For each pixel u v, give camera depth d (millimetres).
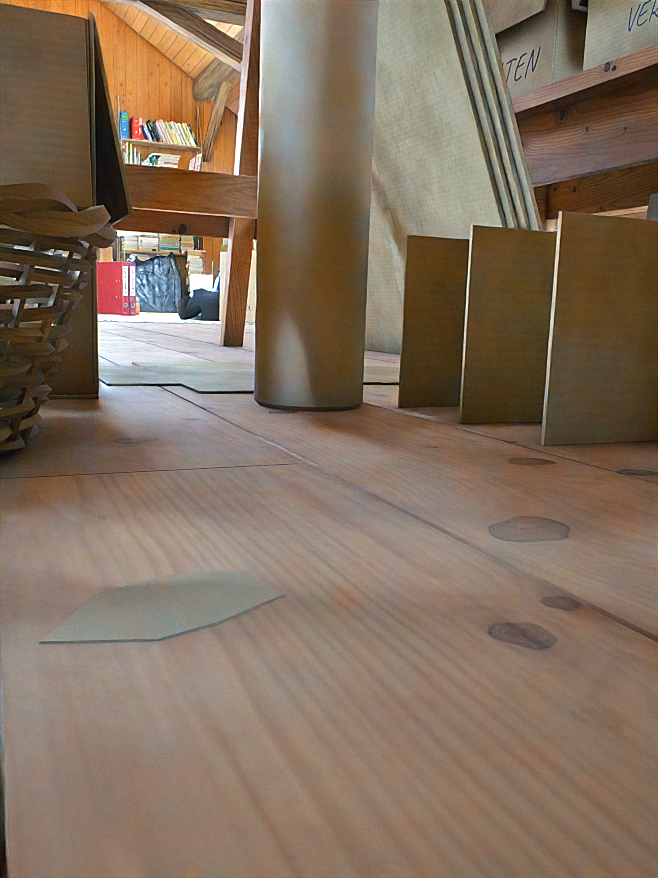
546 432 477
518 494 344
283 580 225
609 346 486
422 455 431
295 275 584
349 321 600
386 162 1203
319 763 135
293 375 596
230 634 187
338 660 175
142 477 353
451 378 660
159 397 659
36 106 567
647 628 199
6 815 119
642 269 486
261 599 208
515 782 131
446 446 463
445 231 1138
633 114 1141
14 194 301
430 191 1129
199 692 158
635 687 167
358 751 139
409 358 641
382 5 1044
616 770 136
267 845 114
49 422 503
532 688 165
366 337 1545
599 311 478
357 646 183
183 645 180
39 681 161
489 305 555
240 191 1139
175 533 268
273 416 568
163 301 7099
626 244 478
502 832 118
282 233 584
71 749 137
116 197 656
